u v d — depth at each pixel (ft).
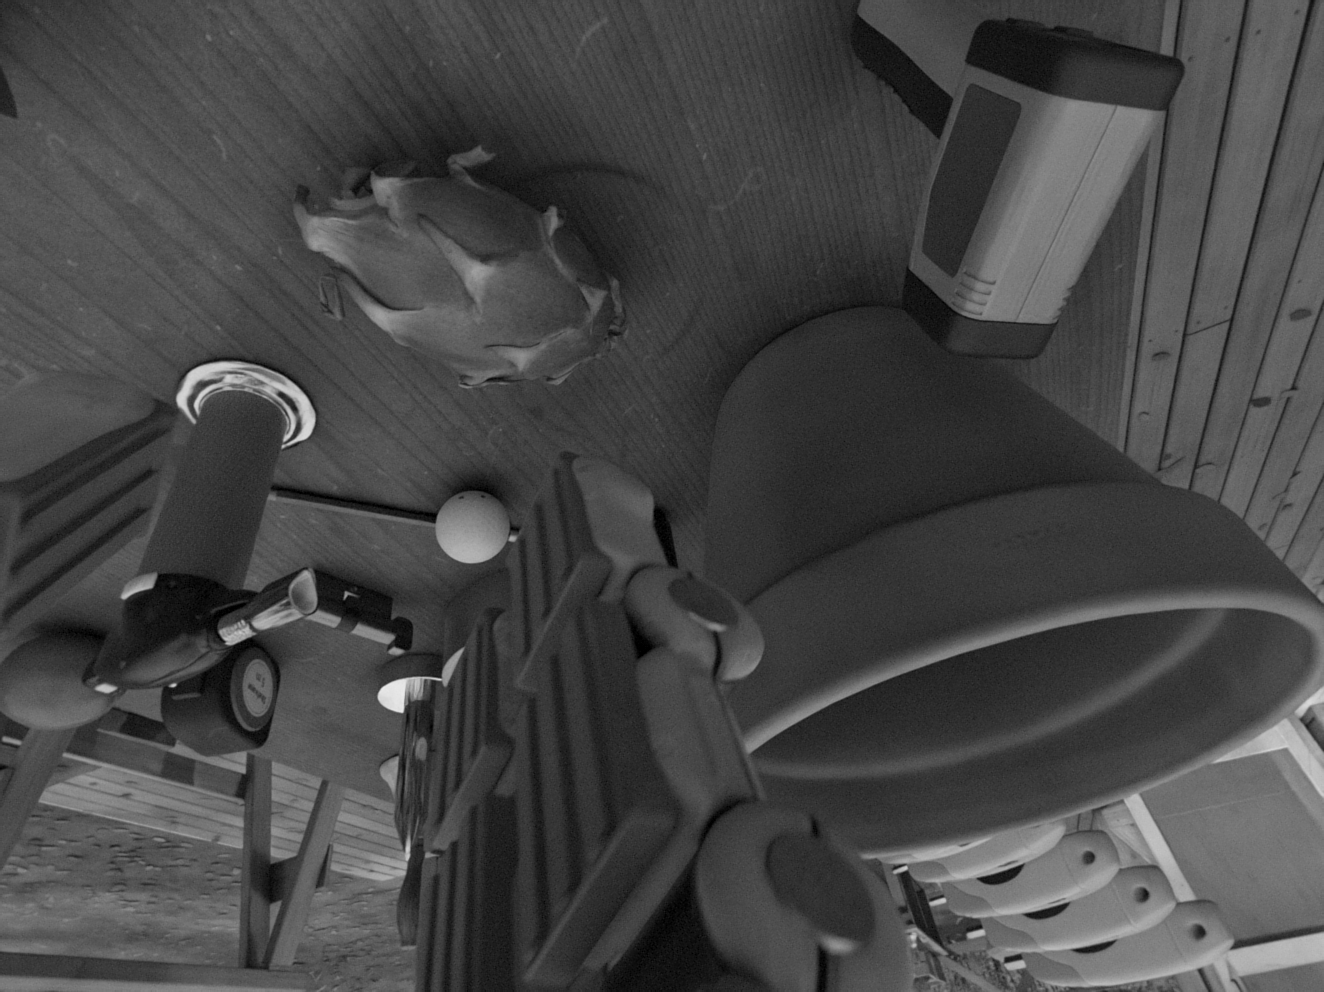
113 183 0.919
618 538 0.250
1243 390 5.563
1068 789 1.212
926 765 1.318
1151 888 1.444
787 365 1.149
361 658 1.864
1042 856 1.536
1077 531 0.702
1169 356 5.147
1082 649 1.226
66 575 0.242
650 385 1.302
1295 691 0.907
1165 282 4.636
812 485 0.912
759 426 1.096
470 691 0.298
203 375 1.139
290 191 0.957
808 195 1.066
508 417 1.312
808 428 0.999
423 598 1.702
